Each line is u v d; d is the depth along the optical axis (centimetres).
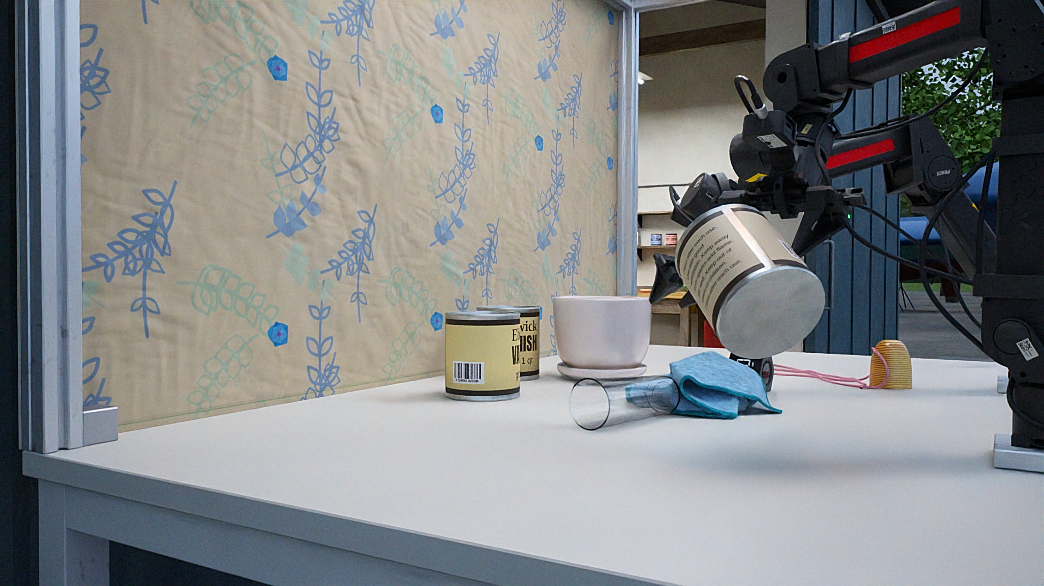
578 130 187.1
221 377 102.4
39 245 79.5
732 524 58.3
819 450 83.0
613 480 70.6
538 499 64.6
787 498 65.1
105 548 83.5
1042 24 73.4
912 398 118.2
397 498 64.7
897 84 657.4
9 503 92.6
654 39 724.9
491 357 113.5
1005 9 75.7
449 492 66.5
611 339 131.6
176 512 71.1
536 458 78.9
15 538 93.4
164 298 95.3
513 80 162.1
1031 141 75.3
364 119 124.6
